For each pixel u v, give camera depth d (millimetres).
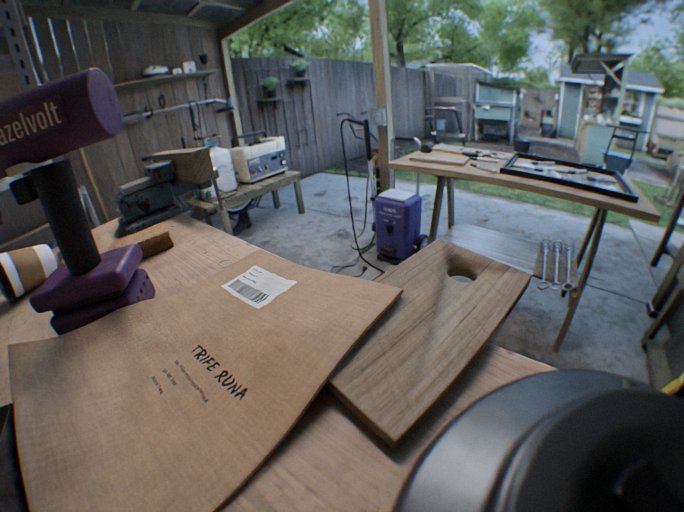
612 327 1161
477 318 204
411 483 72
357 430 153
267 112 3373
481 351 189
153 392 173
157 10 1855
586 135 4103
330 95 4110
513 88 5375
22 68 356
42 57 1334
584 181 924
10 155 136
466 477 66
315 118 4033
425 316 213
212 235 425
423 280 254
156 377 186
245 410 161
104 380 168
